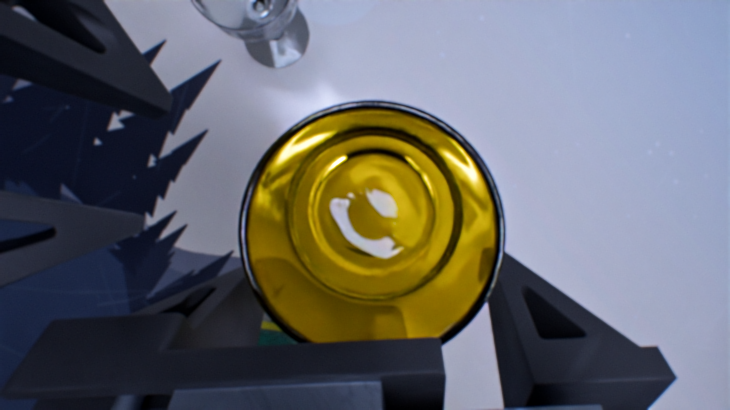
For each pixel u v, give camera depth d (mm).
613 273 445
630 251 444
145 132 419
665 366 88
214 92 417
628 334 452
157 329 81
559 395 92
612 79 426
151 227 428
